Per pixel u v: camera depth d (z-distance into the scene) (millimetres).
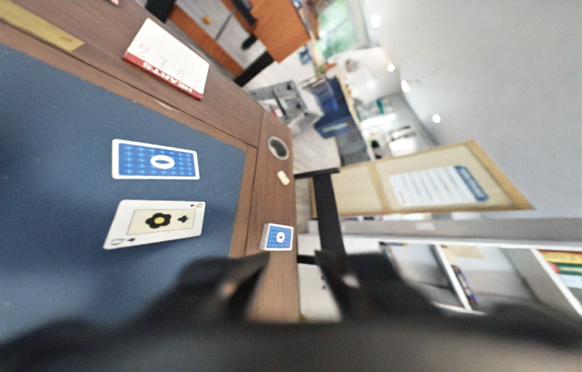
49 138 136
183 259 185
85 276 128
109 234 145
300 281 1292
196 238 204
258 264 98
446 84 2438
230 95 356
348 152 4494
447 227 1170
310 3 4237
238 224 262
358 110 2928
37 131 132
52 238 122
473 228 1093
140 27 235
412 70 3435
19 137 124
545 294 765
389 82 4628
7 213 111
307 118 1191
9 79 129
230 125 324
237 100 371
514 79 1422
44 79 144
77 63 166
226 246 233
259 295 251
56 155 136
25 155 124
